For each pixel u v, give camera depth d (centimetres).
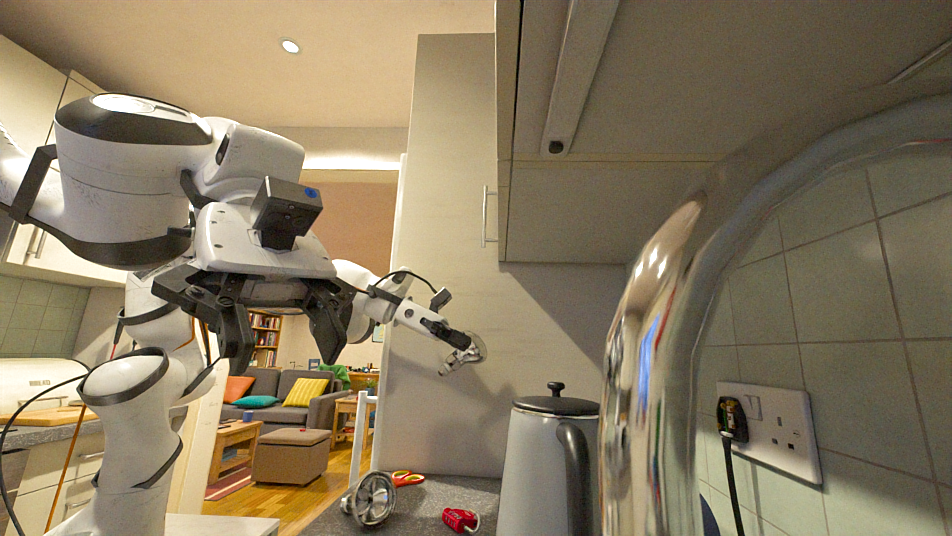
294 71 149.7
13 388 126.1
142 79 158.5
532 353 87.5
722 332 50.6
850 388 32.2
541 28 26.2
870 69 28.8
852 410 32.0
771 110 33.8
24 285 149.8
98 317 170.5
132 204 35.2
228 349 23.6
